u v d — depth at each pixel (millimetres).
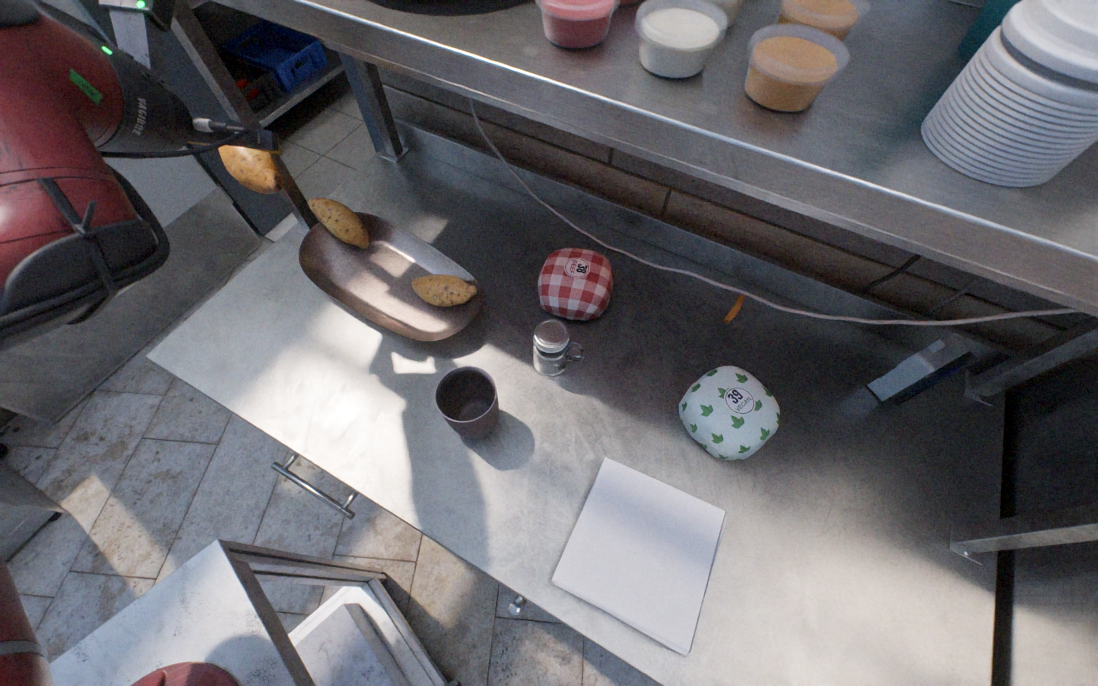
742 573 559
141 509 1446
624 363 703
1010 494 609
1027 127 252
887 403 674
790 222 709
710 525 548
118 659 606
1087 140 253
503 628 1294
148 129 359
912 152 296
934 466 627
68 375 1551
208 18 2309
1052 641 478
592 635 525
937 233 283
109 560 1372
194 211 1685
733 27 373
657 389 682
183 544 1396
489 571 558
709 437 600
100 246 267
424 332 726
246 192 1868
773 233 739
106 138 335
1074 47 226
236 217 1838
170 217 1622
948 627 532
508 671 1244
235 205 1884
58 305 249
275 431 644
